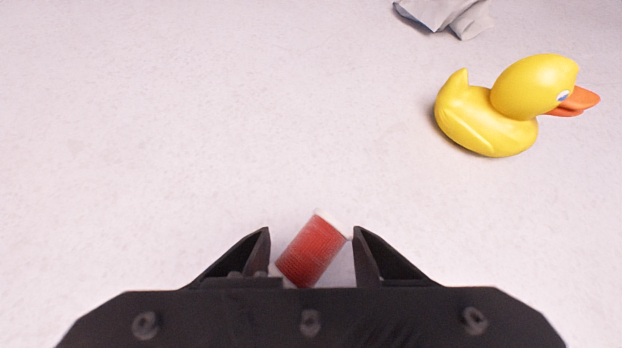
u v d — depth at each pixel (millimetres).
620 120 256
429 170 214
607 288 178
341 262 175
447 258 181
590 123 251
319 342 50
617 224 202
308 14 305
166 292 60
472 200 203
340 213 191
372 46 285
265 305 57
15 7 277
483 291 59
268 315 55
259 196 193
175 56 258
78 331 52
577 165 226
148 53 257
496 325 53
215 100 234
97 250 168
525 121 186
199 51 263
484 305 56
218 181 197
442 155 222
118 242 171
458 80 193
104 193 187
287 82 251
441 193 204
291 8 309
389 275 116
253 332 52
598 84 280
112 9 286
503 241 189
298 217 188
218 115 227
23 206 179
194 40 271
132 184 191
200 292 60
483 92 199
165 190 191
